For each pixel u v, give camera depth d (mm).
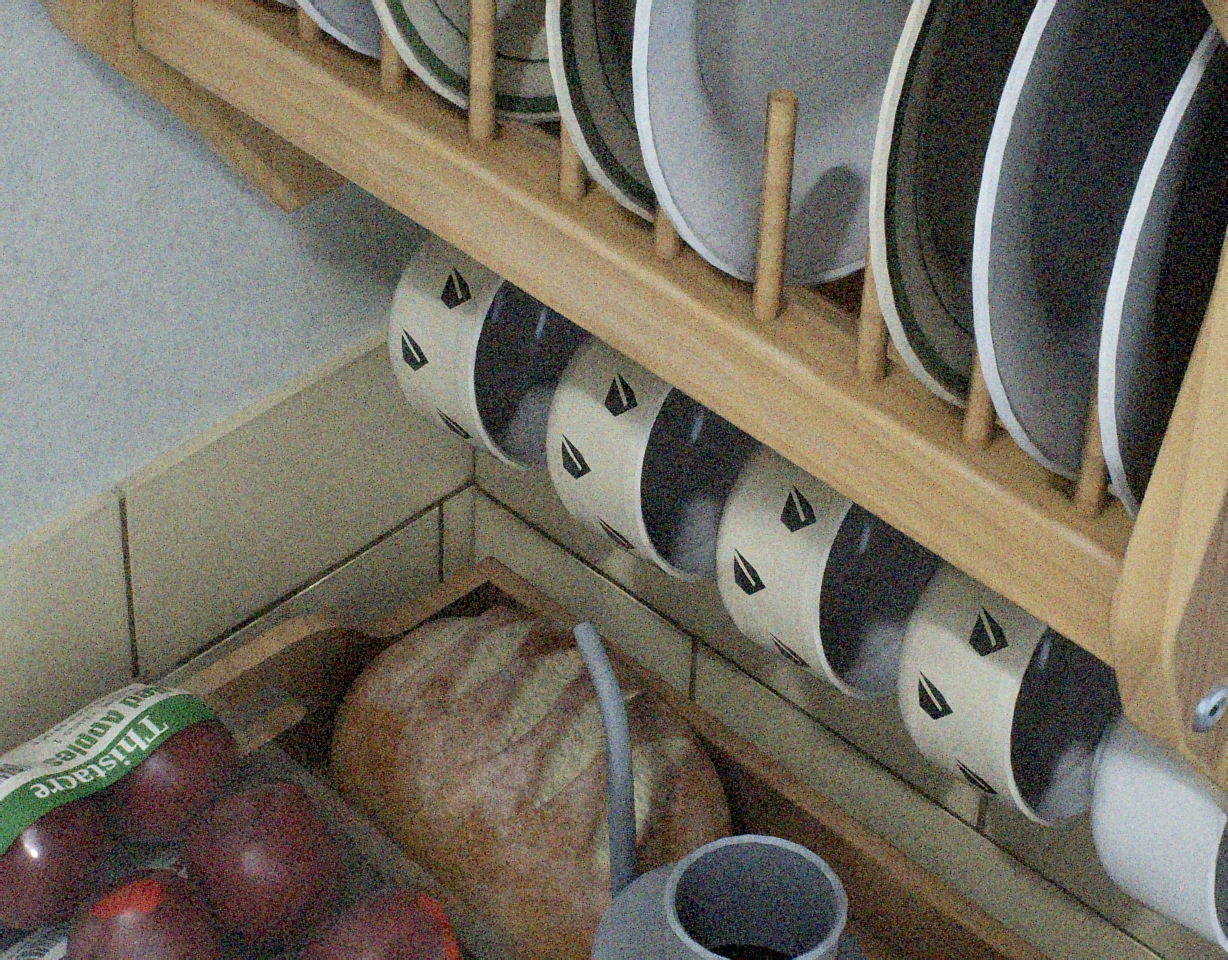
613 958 1050
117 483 1210
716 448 1184
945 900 1199
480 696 1203
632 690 1223
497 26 960
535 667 1217
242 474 1253
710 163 873
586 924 1176
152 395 1202
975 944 1191
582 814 1174
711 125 870
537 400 1217
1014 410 809
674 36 841
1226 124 788
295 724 1271
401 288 1166
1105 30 807
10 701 1216
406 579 1366
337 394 1272
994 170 764
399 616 1300
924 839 1256
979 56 839
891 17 928
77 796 1122
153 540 1232
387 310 1280
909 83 794
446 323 1147
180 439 1226
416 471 1335
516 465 1169
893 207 808
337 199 1225
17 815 1110
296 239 1219
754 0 881
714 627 1291
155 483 1217
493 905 1181
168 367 1201
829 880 1014
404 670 1227
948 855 1250
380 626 1292
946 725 1040
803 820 1235
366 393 1285
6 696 1213
